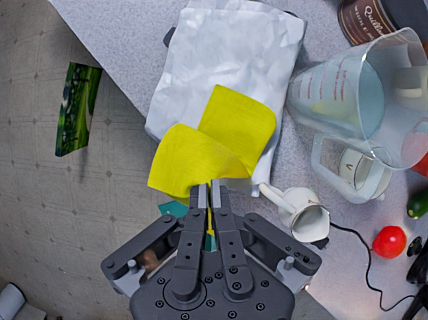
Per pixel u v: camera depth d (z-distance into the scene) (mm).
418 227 406
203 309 94
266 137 299
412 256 430
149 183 256
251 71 298
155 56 318
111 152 1283
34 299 1673
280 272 118
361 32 261
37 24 1051
